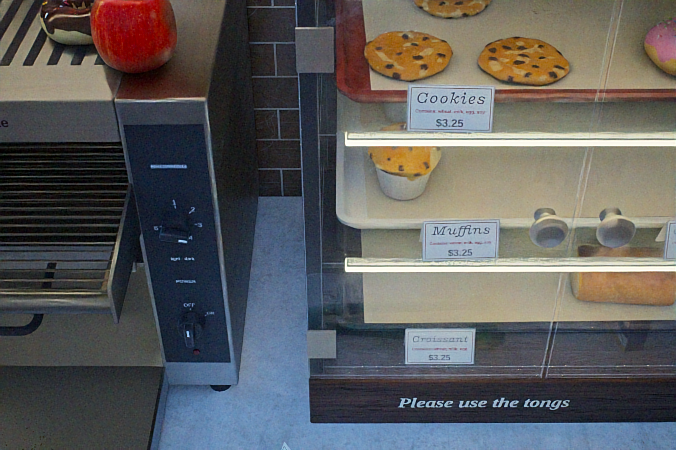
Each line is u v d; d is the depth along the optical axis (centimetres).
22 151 98.5
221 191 91.2
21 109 81.9
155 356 106.1
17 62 86.4
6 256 92.4
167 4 82.8
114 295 80.2
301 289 121.5
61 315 108.4
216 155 87.6
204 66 85.6
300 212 133.5
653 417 104.1
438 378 100.6
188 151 84.6
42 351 106.4
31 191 91.1
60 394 102.6
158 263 93.3
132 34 81.0
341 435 103.8
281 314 118.1
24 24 91.9
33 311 80.9
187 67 85.5
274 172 133.4
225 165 94.3
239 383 109.5
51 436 98.5
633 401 102.3
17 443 97.8
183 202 88.4
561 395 101.7
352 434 103.9
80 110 82.0
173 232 87.9
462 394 101.6
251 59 121.7
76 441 98.0
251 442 103.1
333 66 75.6
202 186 87.1
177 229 88.4
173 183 86.9
